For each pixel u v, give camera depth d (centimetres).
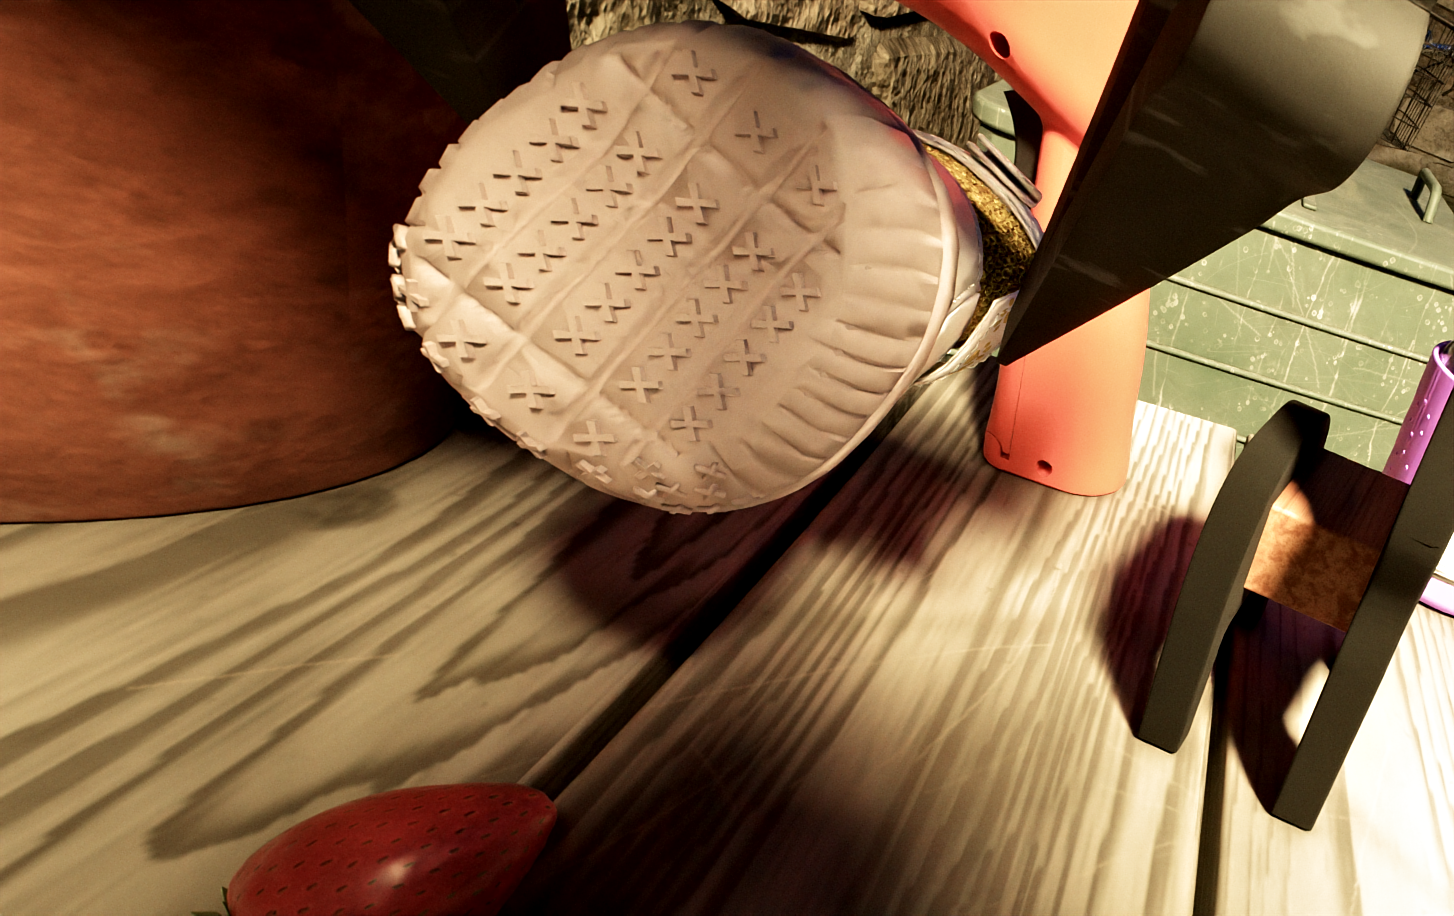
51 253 16.4
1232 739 22.9
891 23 97.2
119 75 15.6
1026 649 23.3
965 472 29.0
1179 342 104.7
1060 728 21.4
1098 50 23.2
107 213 16.4
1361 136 9.4
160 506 19.4
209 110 16.3
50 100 15.4
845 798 18.4
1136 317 27.6
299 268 18.3
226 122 16.5
